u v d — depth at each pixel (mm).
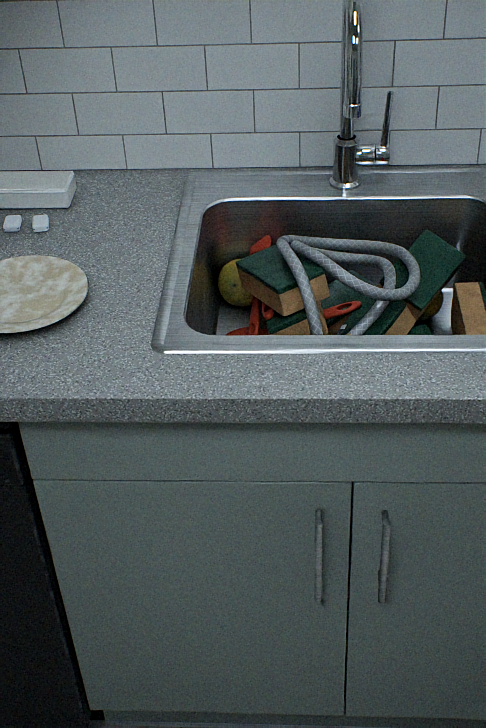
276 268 1424
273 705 1678
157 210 1568
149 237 1502
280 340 1278
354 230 1604
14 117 1634
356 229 1603
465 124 1601
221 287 1614
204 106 1604
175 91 1591
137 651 1600
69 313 1321
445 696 1635
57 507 1391
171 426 1282
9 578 1478
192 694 1670
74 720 1717
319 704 1669
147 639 1578
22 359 1272
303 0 1489
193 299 1412
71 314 1348
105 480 1356
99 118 1627
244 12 1505
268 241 1586
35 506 1401
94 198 1608
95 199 1605
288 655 1586
